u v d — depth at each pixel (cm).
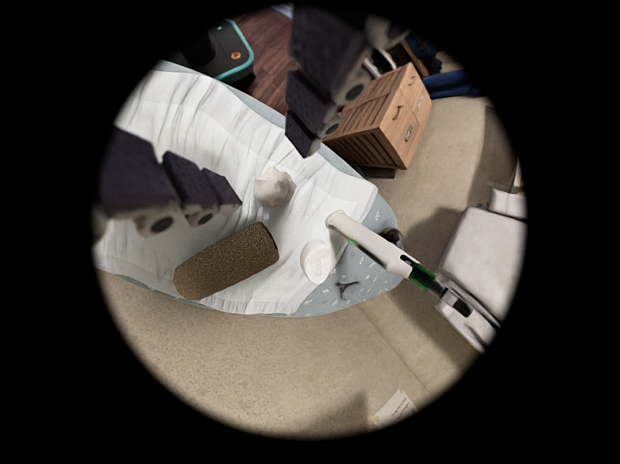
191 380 11.3
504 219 17.7
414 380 26.2
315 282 23.7
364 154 81.3
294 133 6.6
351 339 42.8
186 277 12.2
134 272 12.4
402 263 11.4
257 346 26.8
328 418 13.5
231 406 10.7
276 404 14.5
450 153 49.9
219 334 24.2
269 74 65.4
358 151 82.1
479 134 34.4
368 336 47.4
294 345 32.1
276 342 30.6
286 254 22.6
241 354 22.6
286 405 14.9
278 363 24.7
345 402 18.1
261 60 58.2
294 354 29.1
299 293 27.8
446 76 37.8
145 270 13.4
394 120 49.1
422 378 26.1
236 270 13.8
